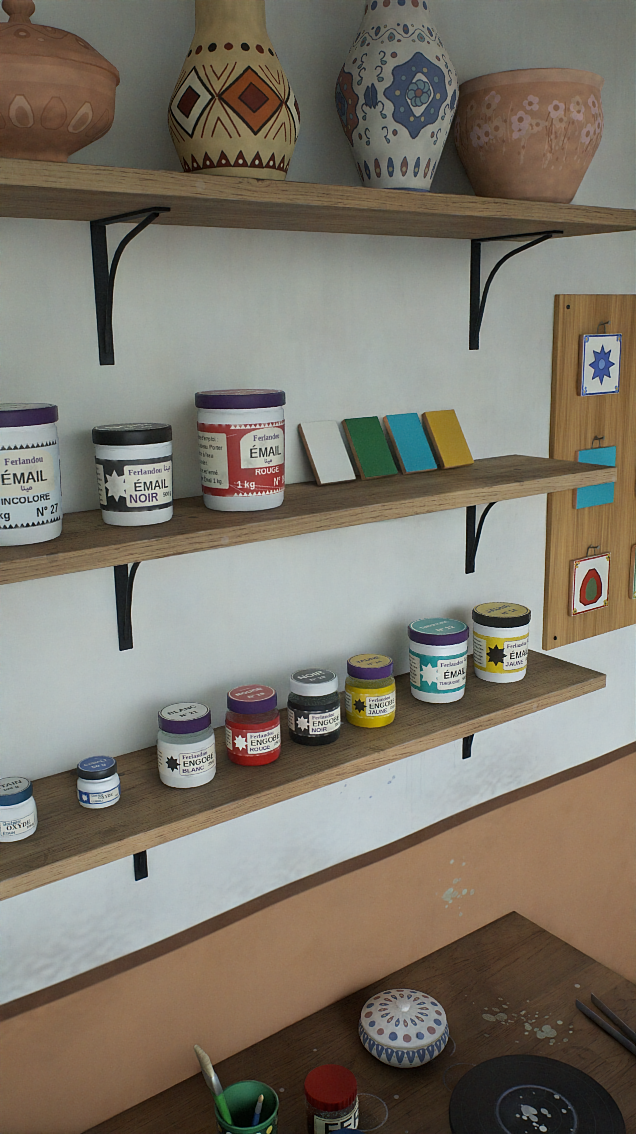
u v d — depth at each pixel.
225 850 1.387
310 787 1.194
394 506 1.195
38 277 1.091
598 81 1.254
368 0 1.145
